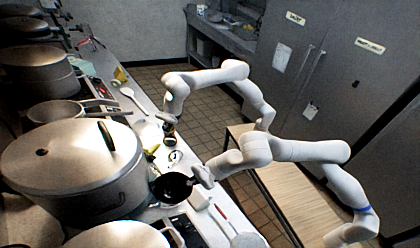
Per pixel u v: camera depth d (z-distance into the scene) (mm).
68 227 772
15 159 565
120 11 2716
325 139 1875
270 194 1222
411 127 1326
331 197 2197
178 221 782
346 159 673
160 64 3526
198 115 2759
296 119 2044
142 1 2762
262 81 2195
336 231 974
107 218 719
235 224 895
